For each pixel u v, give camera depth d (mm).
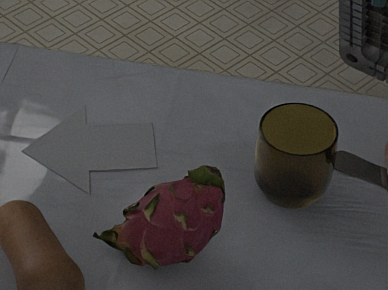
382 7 965
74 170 1160
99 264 1073
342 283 1068
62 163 1166
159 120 1223
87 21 2549
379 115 1243
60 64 1284
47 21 2543
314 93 1266
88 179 1151
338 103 1255
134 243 1045
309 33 2550
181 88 1263
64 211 1121
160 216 1024
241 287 1060
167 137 1204
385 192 1158
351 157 1189
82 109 1228
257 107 1245
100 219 1115
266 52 2494
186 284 1060
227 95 1257
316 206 1140
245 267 1078
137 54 2471
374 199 1150
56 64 1284
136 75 1276
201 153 1188
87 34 2515
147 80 1270
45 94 1246
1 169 1159
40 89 1252
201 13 2587
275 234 1110
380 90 2417
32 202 1128
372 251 1099
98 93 1251
